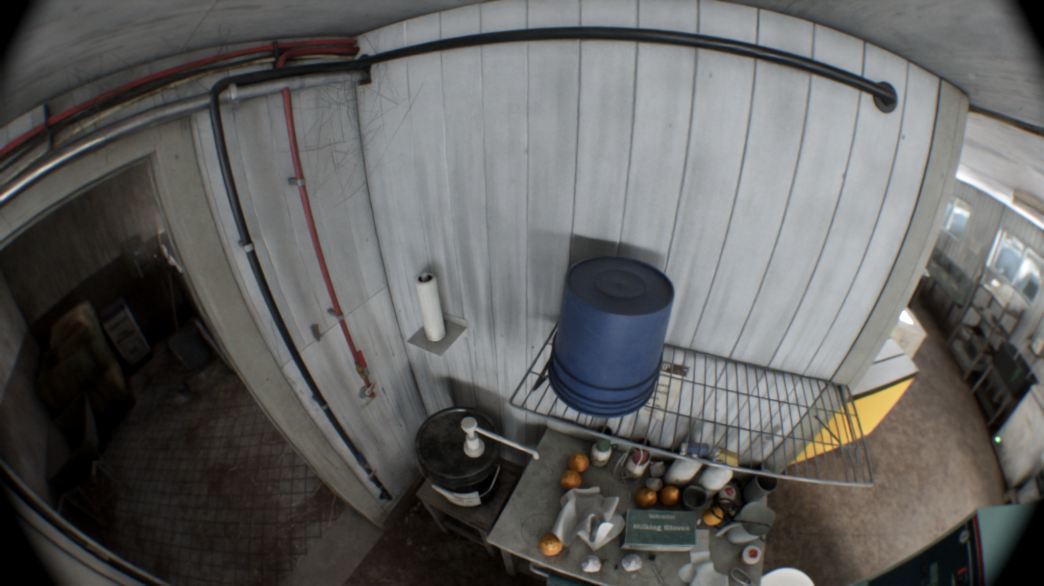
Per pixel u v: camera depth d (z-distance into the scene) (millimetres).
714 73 509
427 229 1021
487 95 732
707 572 661
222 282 635
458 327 1156
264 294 712
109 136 263
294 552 1208
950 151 279
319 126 812
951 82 212
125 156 333
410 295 1225
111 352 1729
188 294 2241
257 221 710
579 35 537
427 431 1106
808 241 562
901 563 360
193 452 1555
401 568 1276
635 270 674
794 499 1412
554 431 1207
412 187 967
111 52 173
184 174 484
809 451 1473
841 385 632
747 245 636
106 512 712
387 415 1387
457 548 1419
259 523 1293
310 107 763
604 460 1036
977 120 245
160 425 1632
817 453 1520
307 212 794
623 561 733
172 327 2712
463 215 935
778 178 542
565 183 763
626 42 552
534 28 565
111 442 1235
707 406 881
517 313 1025
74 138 202
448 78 748
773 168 539
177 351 1881
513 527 875
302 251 870
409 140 889
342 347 1088
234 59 505
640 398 658
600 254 812
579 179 744
